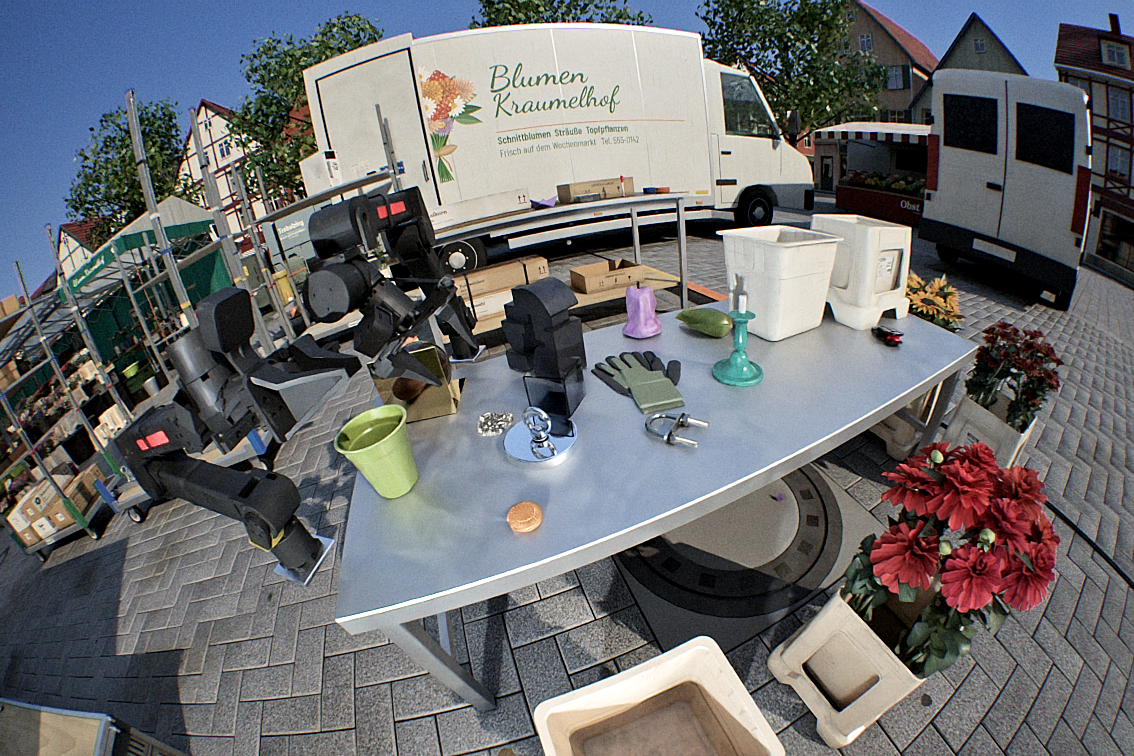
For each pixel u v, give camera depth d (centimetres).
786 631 72.4
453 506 50.7
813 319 79.2
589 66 294.5
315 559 43.2
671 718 52.2
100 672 54.0
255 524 34.3
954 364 61.9
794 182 442.9
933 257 364.9
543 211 173.3
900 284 78.4
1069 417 92.5
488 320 211.7
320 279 33.7
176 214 347.3
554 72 289.8
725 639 74.8
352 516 51.0
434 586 40.0
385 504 52.5
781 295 70.5
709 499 46.4
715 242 442.6
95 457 240.4
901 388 56.9
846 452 115.2
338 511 127.7
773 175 428.6
